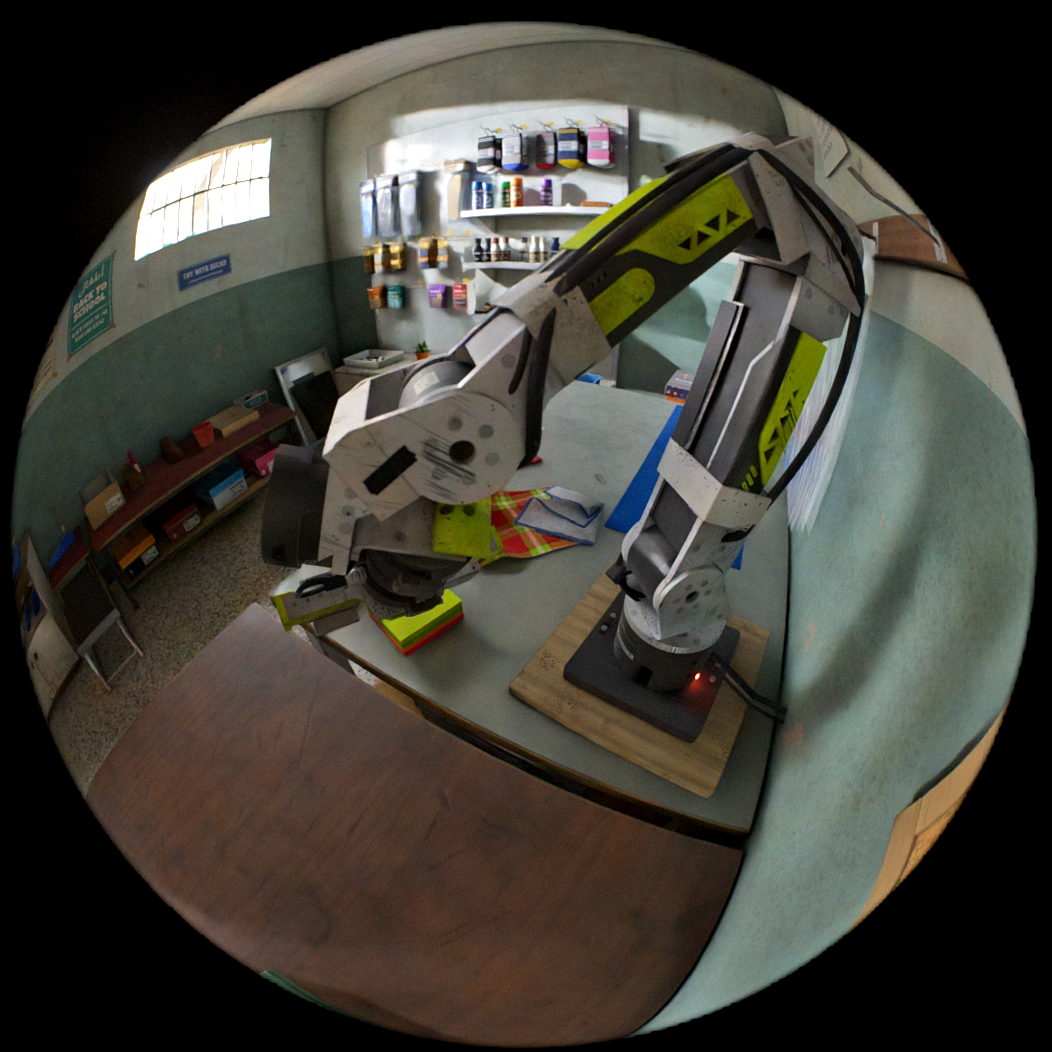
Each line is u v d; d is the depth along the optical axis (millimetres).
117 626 1307
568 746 357
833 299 177
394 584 219
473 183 1425
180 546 1603
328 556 207
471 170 1510
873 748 165
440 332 2156
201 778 292
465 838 288
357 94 1315
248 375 2045
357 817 295
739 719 351
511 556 544
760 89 636
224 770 306
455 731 614
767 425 217
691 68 731
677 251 146
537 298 145
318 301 2277
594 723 360
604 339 166
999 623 82
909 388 227
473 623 472
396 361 2182
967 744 75
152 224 3552
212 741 328
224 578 1597
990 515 107
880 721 172
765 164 114
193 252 1360
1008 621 73
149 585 1530
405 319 2205
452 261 1865
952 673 115
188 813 256
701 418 259
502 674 420
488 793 322
